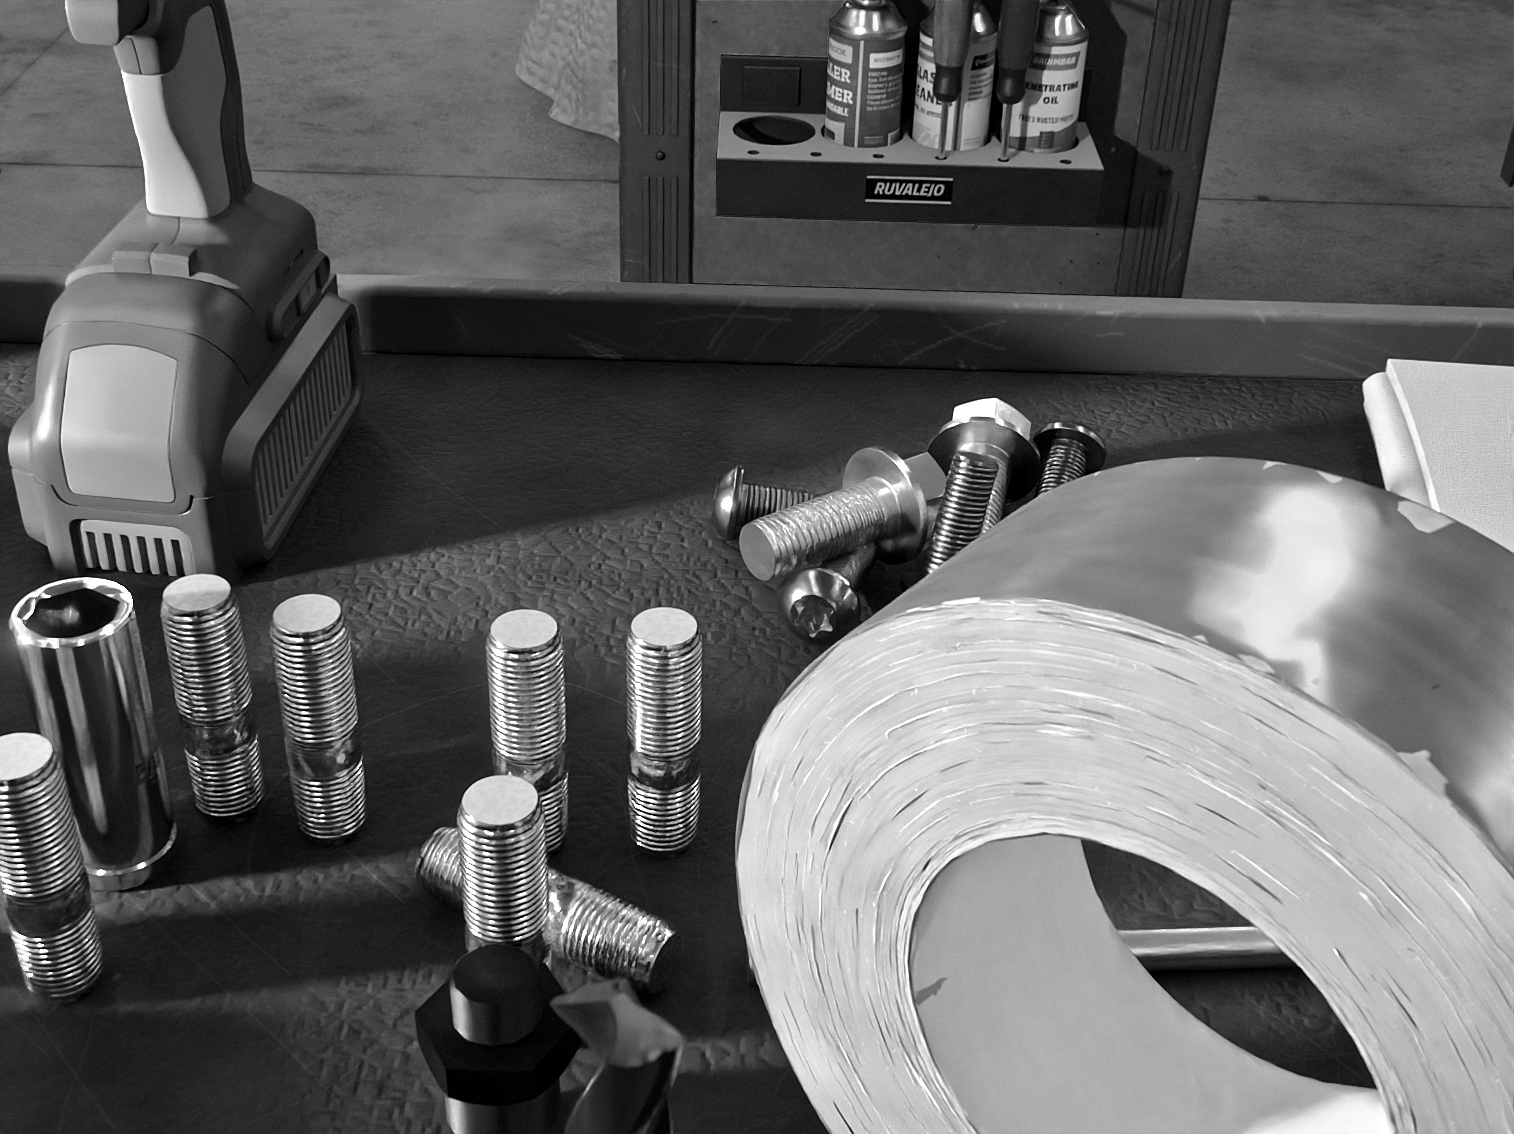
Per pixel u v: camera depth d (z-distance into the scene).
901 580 0.480
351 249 2.738
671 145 1.713
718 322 0.593
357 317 0.548
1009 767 0.254
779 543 0.463
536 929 0.344
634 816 0.400
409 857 0.403
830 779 0.279
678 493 0.532
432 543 0.506
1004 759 0.254
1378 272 2.773
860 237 1.770
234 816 0.408
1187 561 0.242
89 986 0.365
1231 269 2.767
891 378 0.594
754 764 0.290
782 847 0.294
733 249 1.777
